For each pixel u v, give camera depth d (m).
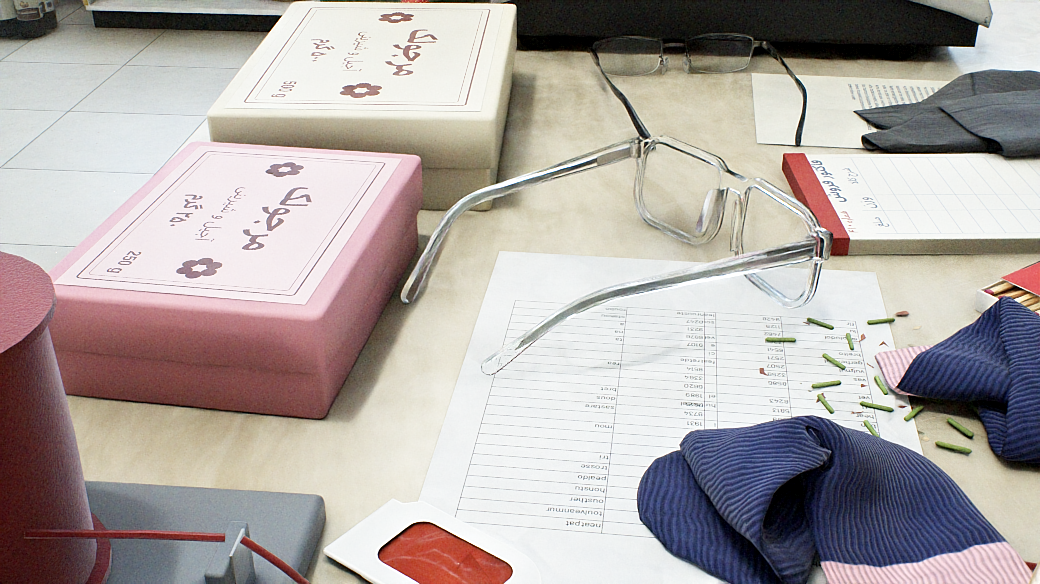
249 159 0.566
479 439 0.452
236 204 0.522
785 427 0.394
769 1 0.822
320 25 0.736
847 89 0.788
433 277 0.565
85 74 3.633
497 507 0.417
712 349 0.508
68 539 0.349
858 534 0.392
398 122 0.603
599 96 0.780
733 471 0.388
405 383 0.487
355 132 0.607
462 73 0.657
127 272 0.468
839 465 0.392
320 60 0.677
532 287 0.555
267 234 0.497
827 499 0.390
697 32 0.838
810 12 0.823
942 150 0.687
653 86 0.796
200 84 3.551
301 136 0.609
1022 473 0.435
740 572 0.384
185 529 0.391
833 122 0.736
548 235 0.604
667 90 0.789
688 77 0.812
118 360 0.467
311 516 0.397
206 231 0.499
